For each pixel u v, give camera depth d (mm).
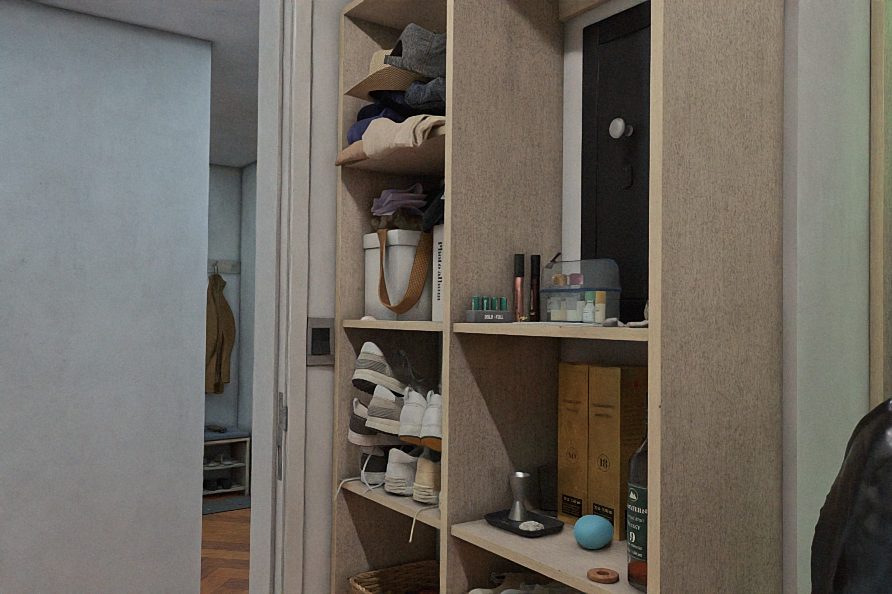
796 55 1230
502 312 1523
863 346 1338
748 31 1190
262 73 1970
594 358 1581
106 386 2837
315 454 1880
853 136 1325
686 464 1092
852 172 1322
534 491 1615
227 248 5709
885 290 1336
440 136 1560
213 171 5655
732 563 1152
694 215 1109
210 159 5472
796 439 1214
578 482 1489
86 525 2794
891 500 840
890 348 1344
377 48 1961
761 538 1196
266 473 1885
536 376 1622
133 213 2898
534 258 1582
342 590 1886
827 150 1276
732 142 1164
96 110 2828
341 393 1890
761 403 1200
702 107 1122
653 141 1081
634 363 1492
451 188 1498
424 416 1599
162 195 2960
